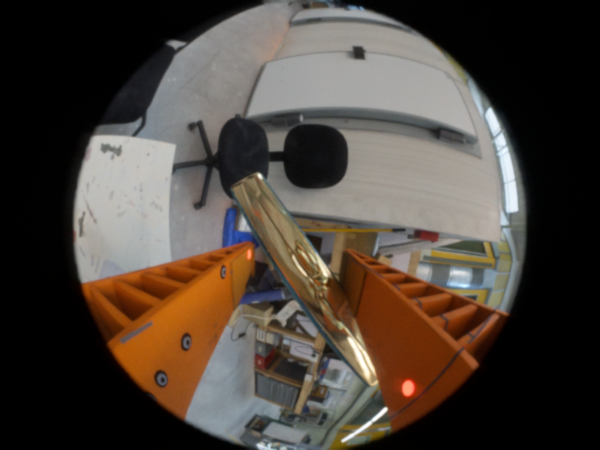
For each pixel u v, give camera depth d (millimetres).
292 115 1199
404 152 1035
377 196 1103
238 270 67
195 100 844
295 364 2468
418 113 859
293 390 1880
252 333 2052
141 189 222
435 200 961
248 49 1042
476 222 823
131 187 199
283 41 1420
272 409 3222
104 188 139
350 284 75
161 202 272
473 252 3078
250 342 2010
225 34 683
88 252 106
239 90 1202
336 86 1056
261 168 1023
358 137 1145
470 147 793
